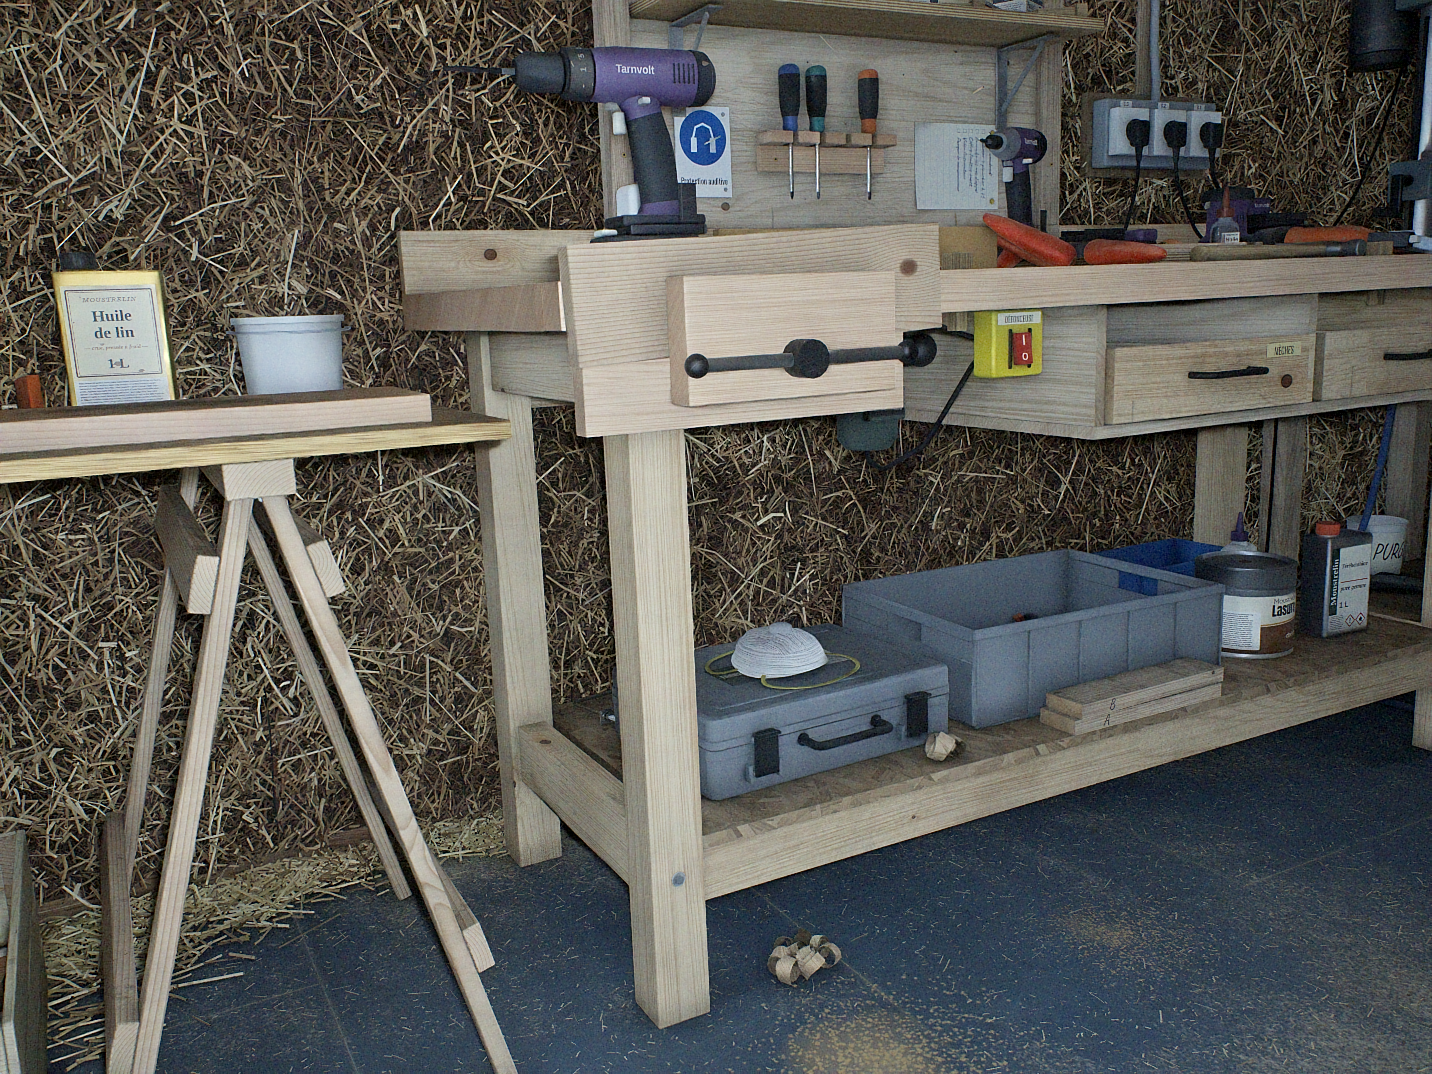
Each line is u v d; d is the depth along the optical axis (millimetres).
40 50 1542
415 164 1777
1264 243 2232
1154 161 2377
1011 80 2210
